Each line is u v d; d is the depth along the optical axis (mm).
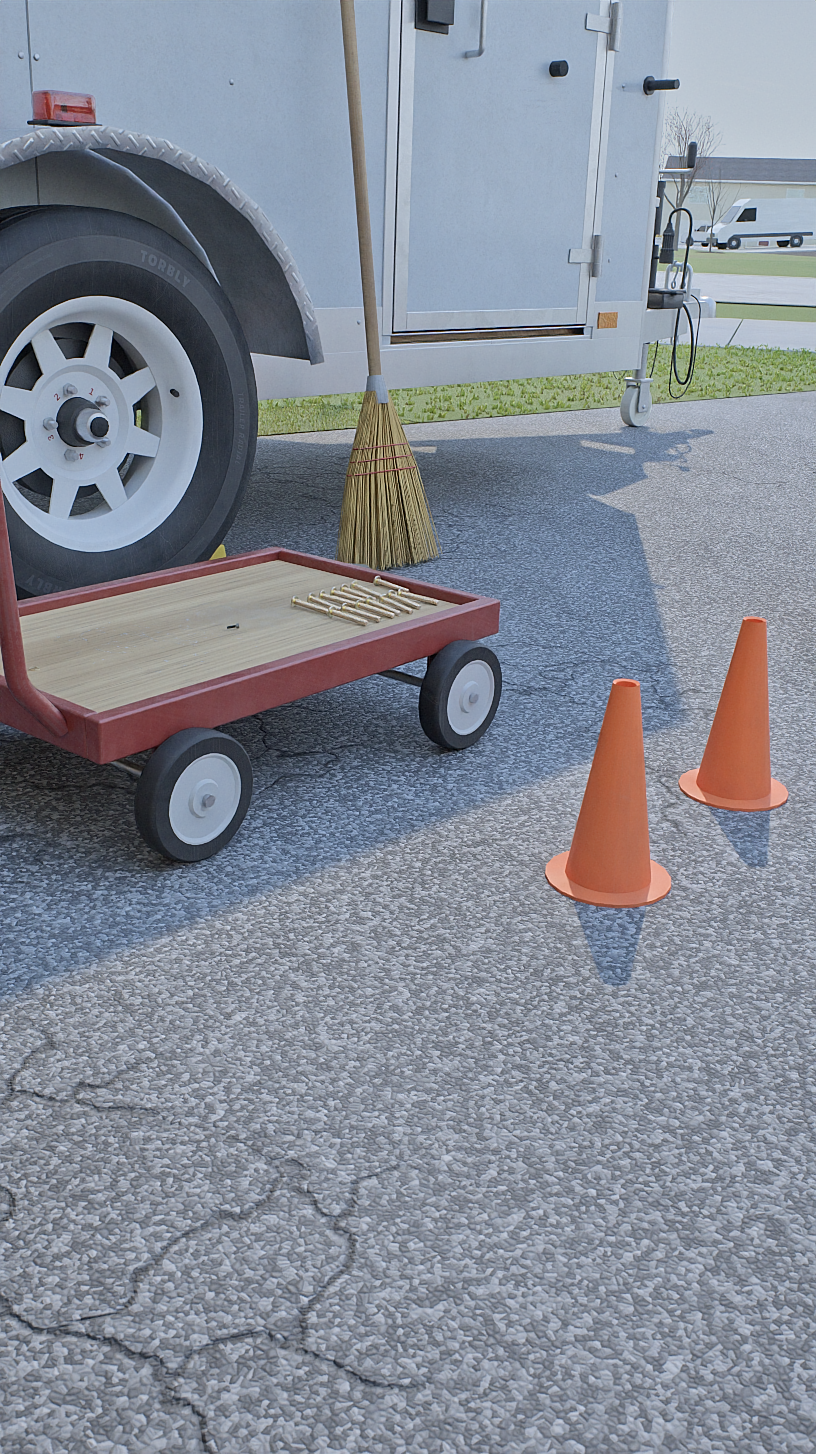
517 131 3007
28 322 2057
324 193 2666
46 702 1381
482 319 3088
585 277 3317
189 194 2330
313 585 1973
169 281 2200
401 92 2731
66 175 2260
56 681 1528
